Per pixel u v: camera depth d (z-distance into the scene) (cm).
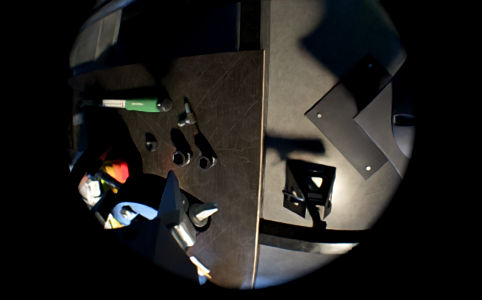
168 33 113.3
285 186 85.7
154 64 41.8
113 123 47.4
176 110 39.3
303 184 70.3
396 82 38.1
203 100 36.9
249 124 33.3
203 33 103.7
